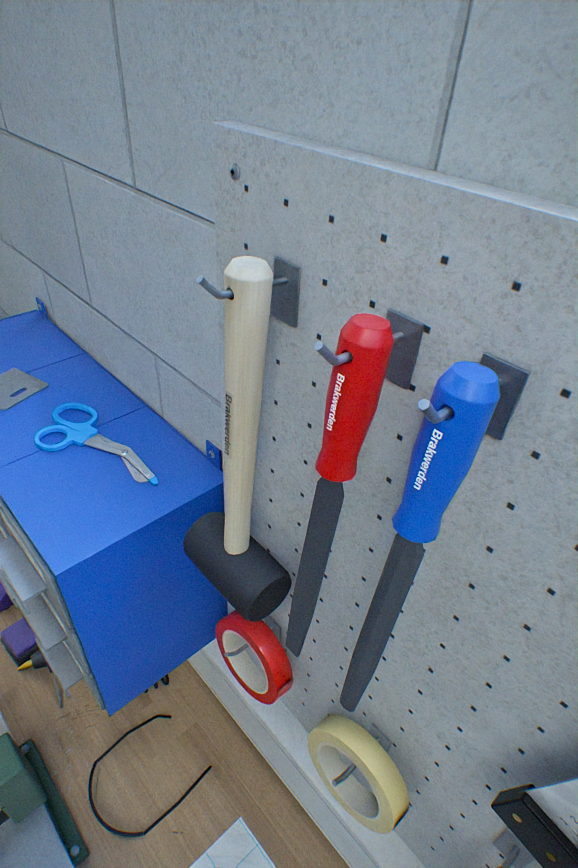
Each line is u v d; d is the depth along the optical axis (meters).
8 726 0.963
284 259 0.343
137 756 0.932
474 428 0.234
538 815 0.319
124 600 0.562
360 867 0.646
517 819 0.333
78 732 0.959
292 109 0.317
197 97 0.375
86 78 0.474
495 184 0.247
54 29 0.480
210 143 0.385
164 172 0.443
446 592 0.358
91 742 0.947
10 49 0.562
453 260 0.253
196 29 0.348
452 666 0.388
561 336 0.230
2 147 0.697
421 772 0.491
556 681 0.316
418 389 0.303
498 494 0.291
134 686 0.671
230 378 0.358
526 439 0.264
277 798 0.891
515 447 0.271
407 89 0.259
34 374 0.720
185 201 0.438
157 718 0.982
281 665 0.574
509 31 0.217
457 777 0.447
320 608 0.508
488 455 0.285
